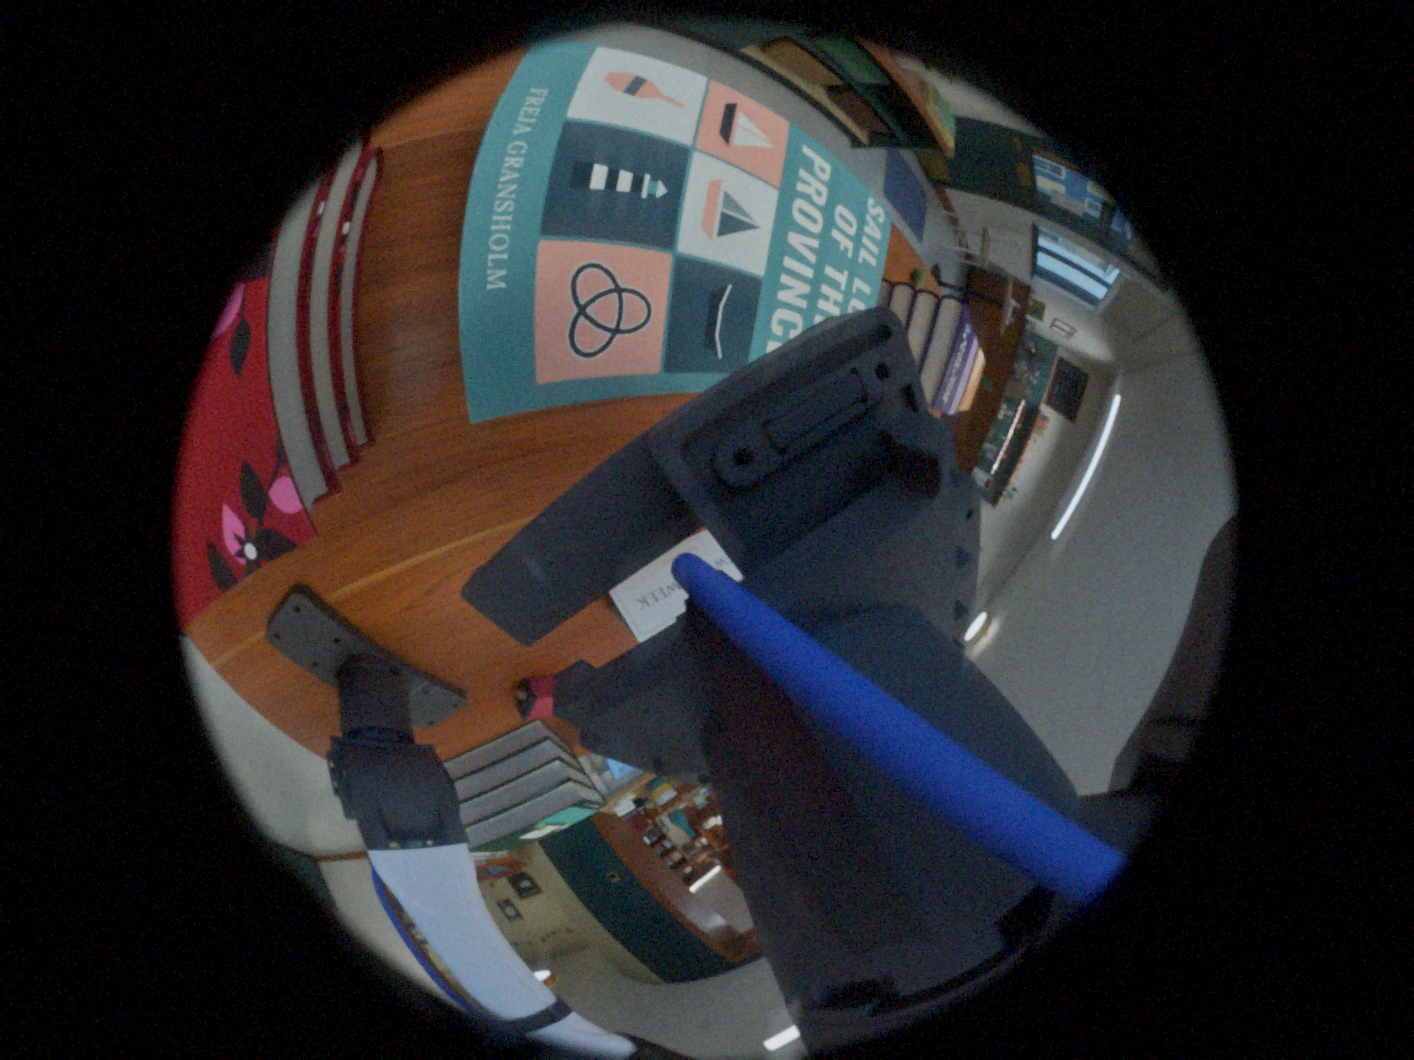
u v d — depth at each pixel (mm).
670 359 109
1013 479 4085
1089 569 1736
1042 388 3072
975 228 1226
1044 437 3383
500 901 2668
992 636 3803
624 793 1140
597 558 57
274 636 63
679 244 80
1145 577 724
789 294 122
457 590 182
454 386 120
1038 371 3003
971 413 3037
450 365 112
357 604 125
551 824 263
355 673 118
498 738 297
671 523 57
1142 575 771
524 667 270
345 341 56
